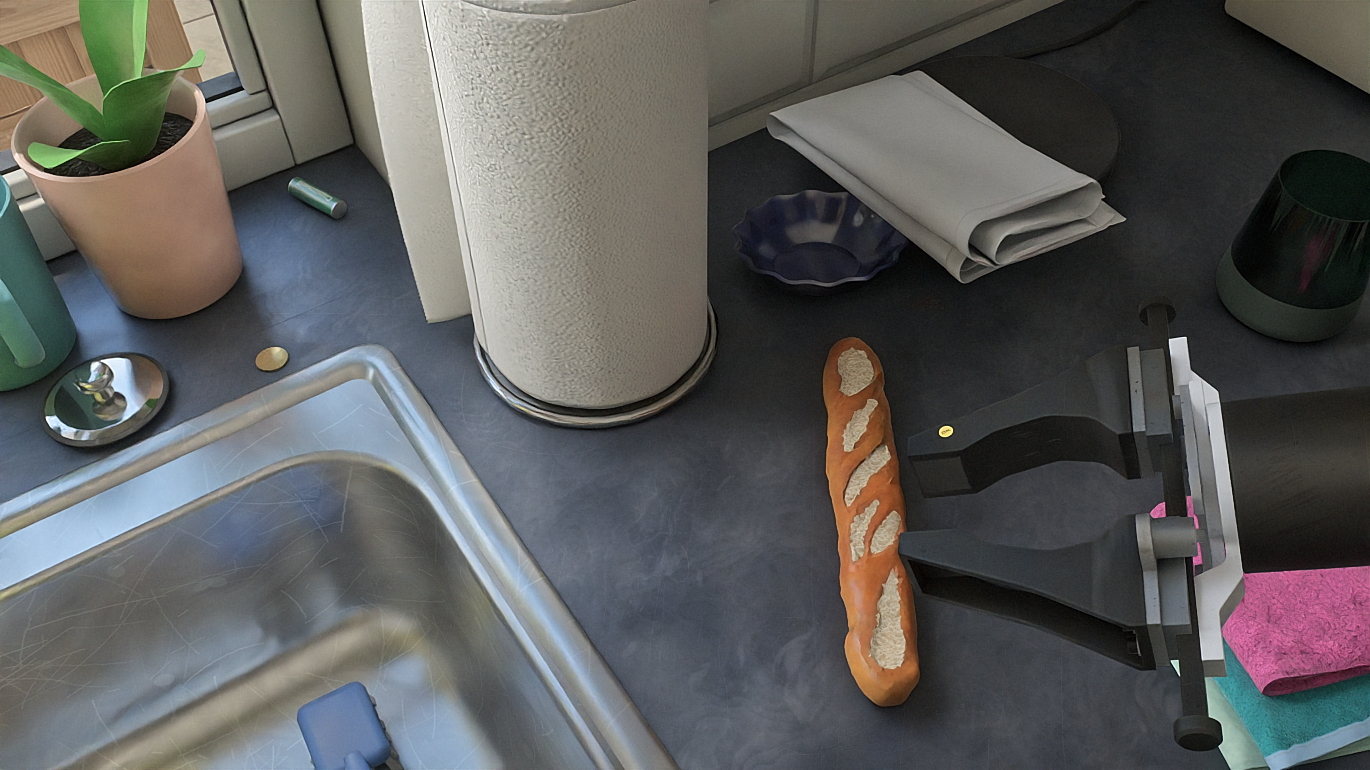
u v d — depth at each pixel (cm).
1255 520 36.3
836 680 62.3
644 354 71.1
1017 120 90.4
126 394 74.6
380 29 67.3
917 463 43.8
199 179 74.6
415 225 74.2
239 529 73.6
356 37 79.4
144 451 72.6
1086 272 82.1
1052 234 72.9
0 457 73.0
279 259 84.3
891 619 61.9
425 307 78.1
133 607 72.6
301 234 86.0
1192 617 36.0
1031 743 59.8
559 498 70.3
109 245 74.2
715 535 68.4
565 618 64.6
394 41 67.2
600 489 70.7
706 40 60.7
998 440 43.1
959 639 63.8
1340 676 60.1
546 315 67.8
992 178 74.4
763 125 93.1
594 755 60.3
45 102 75.1
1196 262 82.6
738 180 89.2
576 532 68.7
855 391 72.6
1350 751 59.1
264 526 74.6
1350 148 90.7
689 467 71.6
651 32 55.6
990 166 75.6
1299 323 75.4
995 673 62.4
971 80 93.9
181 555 72.2
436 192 72.8
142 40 69.7
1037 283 81.5
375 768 76.9
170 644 76.2
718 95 88.7
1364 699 59.7
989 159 76.2
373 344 78.3
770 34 87.7
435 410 74.9
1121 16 102.2
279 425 74.7
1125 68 97.9
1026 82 93.6
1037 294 80.8
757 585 66.2
